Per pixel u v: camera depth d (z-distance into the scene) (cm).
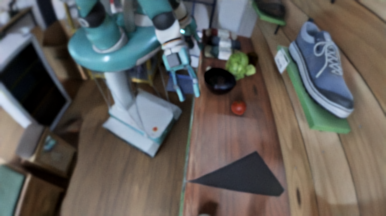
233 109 66.6
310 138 44.9
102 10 48.2
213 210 45.7
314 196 37.7
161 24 40.8
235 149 59.3
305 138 47.4
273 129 66.8
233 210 46.2
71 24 117.2
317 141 41.6
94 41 54.9
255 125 67.0
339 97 27.6
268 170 55.3
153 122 128.4
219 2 139.3
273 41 77.3
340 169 31.1
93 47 61.3
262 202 48.2
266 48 85.6
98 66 62.0
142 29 74.7
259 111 72.0
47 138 95.3
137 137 125.6
